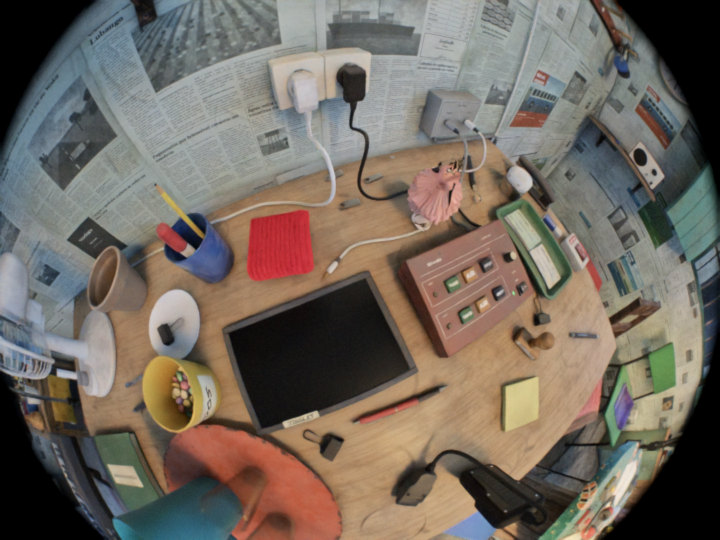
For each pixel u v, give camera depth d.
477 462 0.166
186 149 0.239
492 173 0.441
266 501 0.176
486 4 0.145
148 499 0.108
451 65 0.274
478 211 0.387
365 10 0.161
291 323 0.285
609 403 0.448
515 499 0.104
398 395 0.258
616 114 0.380
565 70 0.275
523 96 0.375
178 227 0.258
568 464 0.601
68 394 0.281
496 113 0.420
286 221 0.324
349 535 0.156
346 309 0.295
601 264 0.829
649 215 0.402
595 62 0.205
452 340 0.256
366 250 0.343
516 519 0.076
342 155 0.400
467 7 0.158
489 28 0.194
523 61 0.259
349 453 0.223
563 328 0.291
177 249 0.227
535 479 0.520
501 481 0.129
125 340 0.255
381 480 0.205
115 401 0.200
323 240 0.348
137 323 0.272
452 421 0.240
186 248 0.238
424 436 0.233
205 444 0.201
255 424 0.224
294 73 0.196
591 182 0.750
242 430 0.214
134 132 0.164
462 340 0.257
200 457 0.192
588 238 0.894
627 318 0.638
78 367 0.200
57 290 0.203
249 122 0.260
